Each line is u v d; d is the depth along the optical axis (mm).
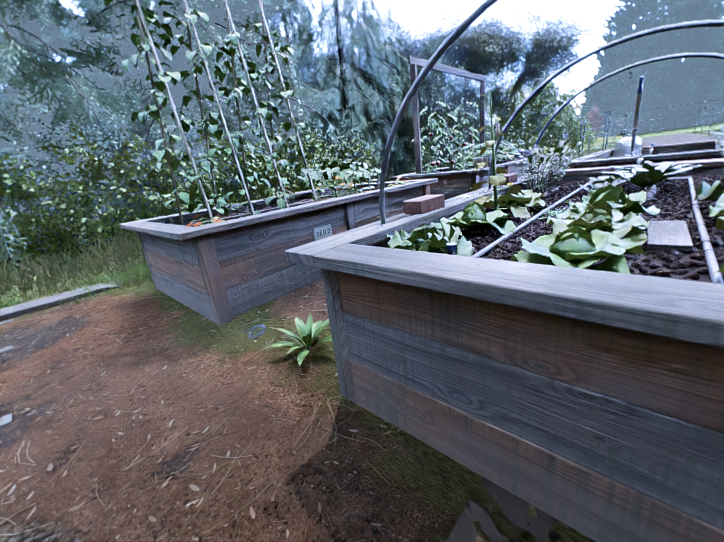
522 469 742
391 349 927
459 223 1250
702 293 444
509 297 545
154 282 2738
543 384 646
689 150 4464
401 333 879
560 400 632
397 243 1008
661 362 503
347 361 1098
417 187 3303
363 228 1188
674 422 515
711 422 483
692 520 539
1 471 1037
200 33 8564
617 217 1013
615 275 535
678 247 844
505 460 768
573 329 576
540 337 621
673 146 4548
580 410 611
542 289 516
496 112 13327
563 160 2017
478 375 747
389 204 3000
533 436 697
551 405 647
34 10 5936
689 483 526
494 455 786
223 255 1904
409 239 1064
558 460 673
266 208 3321
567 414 631
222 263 1906
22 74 6845
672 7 48964
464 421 819
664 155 2895
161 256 2335
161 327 1977
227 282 1944
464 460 861
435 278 637
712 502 512
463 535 713
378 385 1021
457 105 11923
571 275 556
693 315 396
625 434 570
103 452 1063
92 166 5105
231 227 1826
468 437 826
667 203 1404
